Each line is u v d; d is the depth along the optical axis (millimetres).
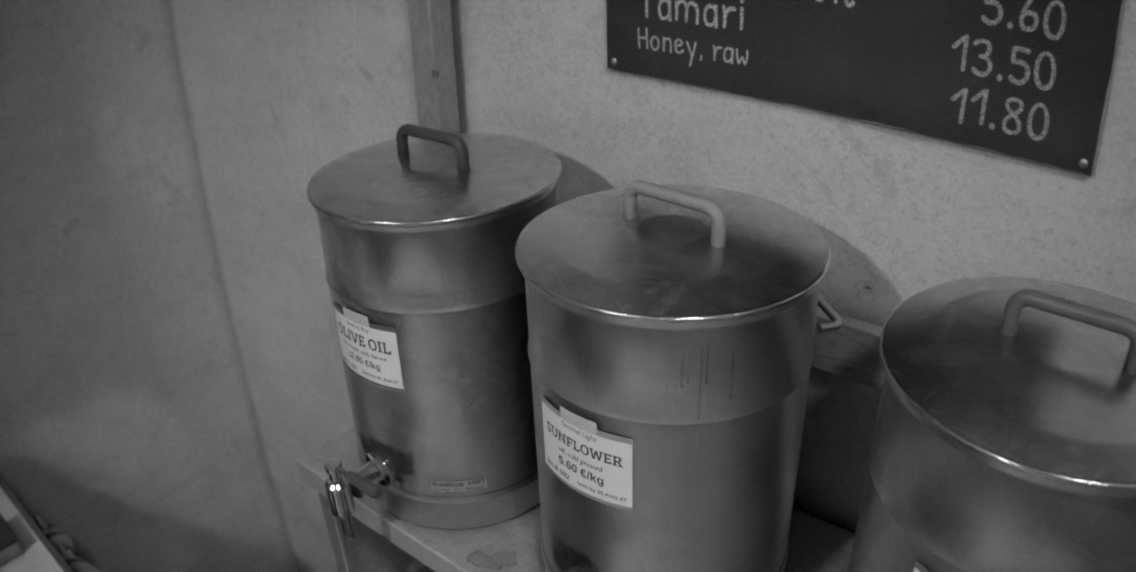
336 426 1701
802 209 874
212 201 1687
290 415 1823
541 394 770
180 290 1719
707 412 693
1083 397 523
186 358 1772
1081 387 531
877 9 736
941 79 724
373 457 972
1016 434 502
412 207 829
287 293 1621
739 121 881
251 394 1918
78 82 1427
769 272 691
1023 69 675
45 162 1421
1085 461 478
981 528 524
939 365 568
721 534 759
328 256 893
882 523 613
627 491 737
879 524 618
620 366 682
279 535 2105
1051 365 553
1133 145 645
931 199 782
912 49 730
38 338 1496
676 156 947
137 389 1696
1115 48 620
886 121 773
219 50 1461
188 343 1766
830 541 960
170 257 1680
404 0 1118
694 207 723
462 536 986
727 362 675
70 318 1539
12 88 1334
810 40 789
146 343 1687
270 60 1369
